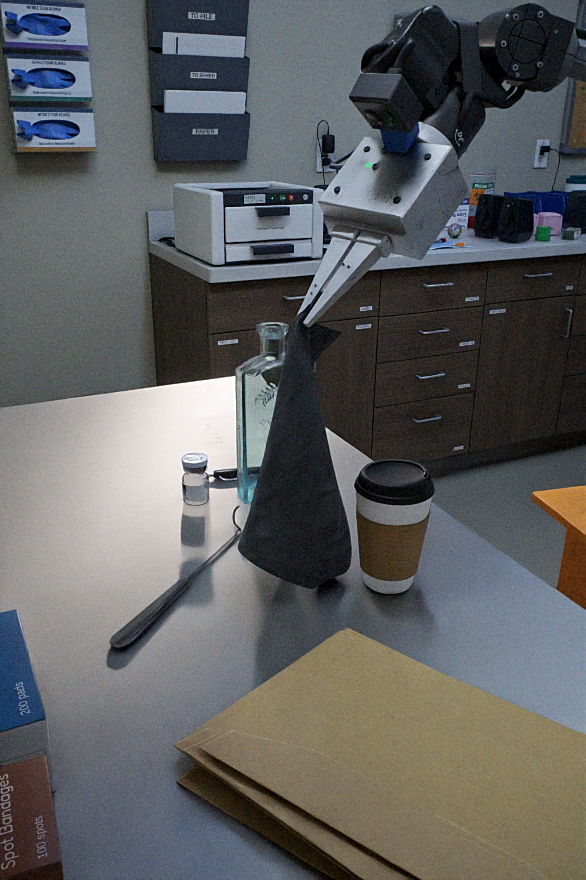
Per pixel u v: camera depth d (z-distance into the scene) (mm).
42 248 2573
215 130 2615
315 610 639
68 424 1024
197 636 605
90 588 666
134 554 718
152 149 2617
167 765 484
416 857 399
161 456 929
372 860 401
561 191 3336
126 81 2507
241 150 2695
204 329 2322
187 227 2371
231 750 465
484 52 649
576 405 3093
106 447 953
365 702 522
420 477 629
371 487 621
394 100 586
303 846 429
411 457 2807
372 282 2475
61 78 2355
